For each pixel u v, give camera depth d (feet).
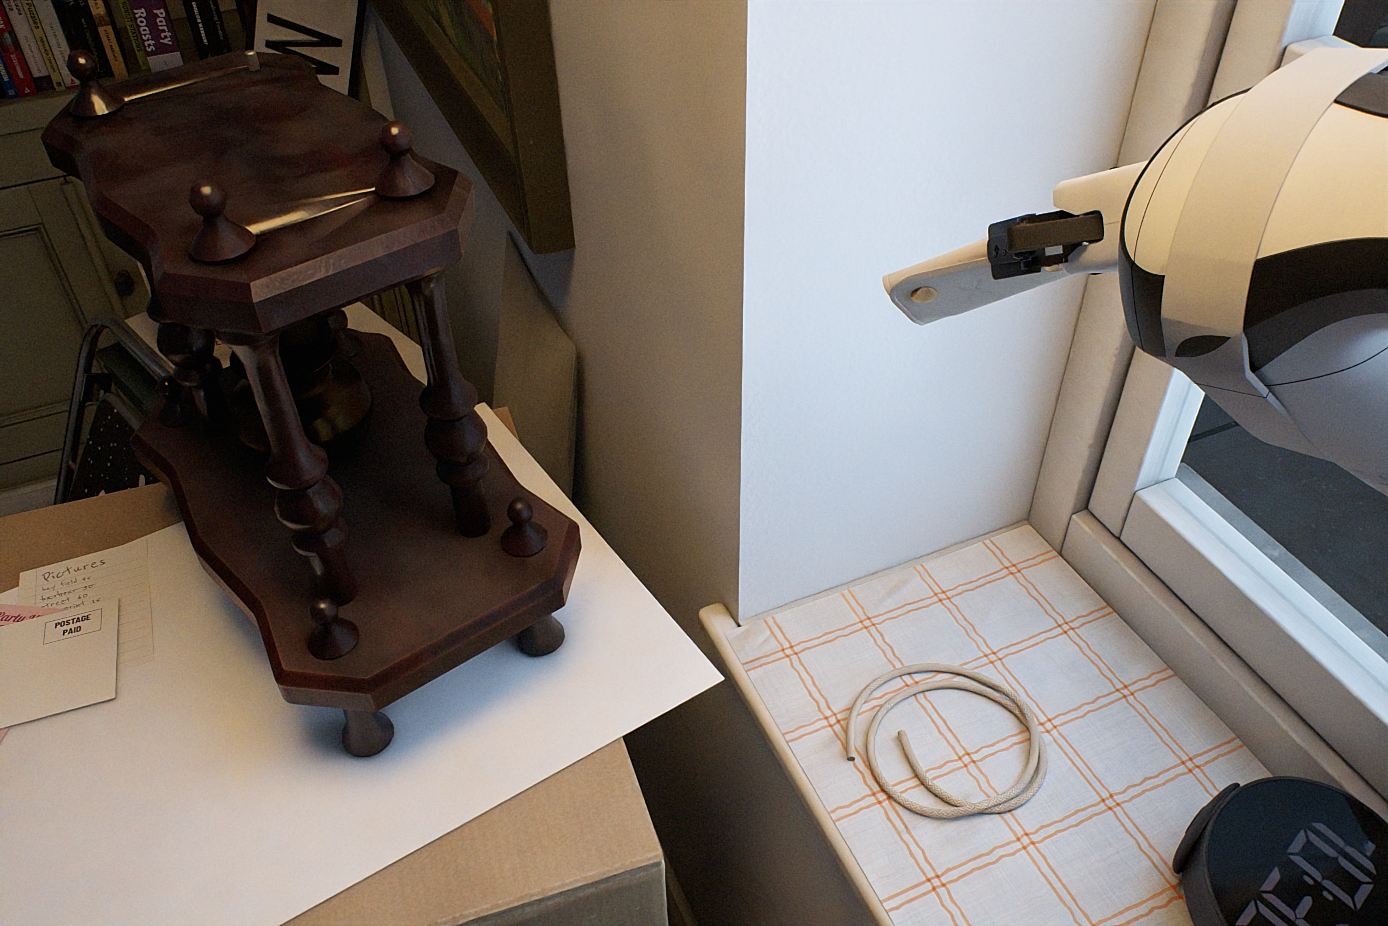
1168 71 2.429
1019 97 2.425
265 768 2.639
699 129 2.419
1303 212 0.989
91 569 3.142
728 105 2.243
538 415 4.238
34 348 7.005
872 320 2.661
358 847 2.481
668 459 3.378
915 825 2.675
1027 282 2.193
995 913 2.506
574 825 2.518
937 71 2.296
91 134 2.335
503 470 2.867
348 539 2.689
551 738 2.687
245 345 2.020
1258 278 1.020
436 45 4.510
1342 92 1.025
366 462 2.901
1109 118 2.570
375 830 2.512
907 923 2.494
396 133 2.021
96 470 5.736
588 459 4.449
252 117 2.377
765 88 2.159
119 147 2.284
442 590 2.559
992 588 3.238
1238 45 2.296
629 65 2.715
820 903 3.217
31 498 7.480
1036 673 3.005
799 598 3.231
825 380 2.722
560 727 2.711
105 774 2.635
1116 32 2.423
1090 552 3.196
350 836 2.501
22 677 2.845
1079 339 2.970
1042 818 2.681
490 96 3.999
